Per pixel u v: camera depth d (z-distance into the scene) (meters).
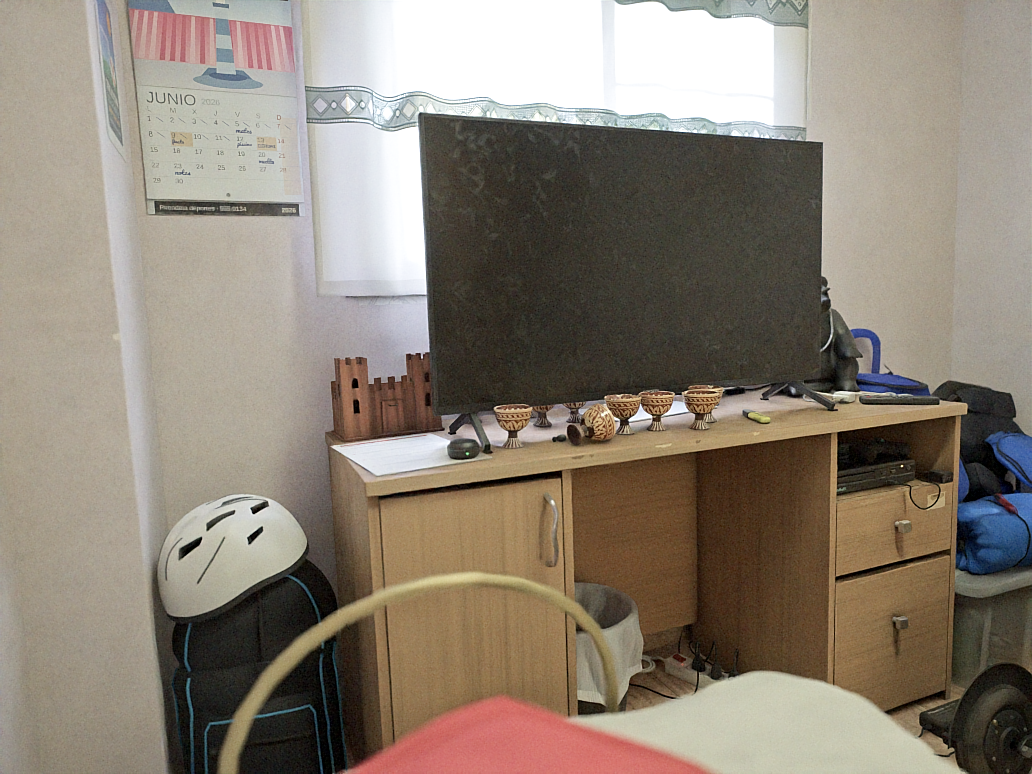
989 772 1.332
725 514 1.803
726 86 1.842
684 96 1.786
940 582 1.638
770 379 1.622
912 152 2.213
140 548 1.111
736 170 1.530
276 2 1.449
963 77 2.261
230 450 1.504
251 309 1.495
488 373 1.346
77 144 1.028
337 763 1.287
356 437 1.420
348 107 1.596
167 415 1.450
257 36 1.443
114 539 1.095
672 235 1.481
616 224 1.426
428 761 0.437
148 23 1.365
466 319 1.319
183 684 1.183
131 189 1.343
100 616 1.098
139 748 1.137
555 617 1.239
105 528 1.089
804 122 1.941
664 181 1.461
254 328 1.500
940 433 1.644
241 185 1.460
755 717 0.698
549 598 0.782
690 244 1.501
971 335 2.303
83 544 1.079
